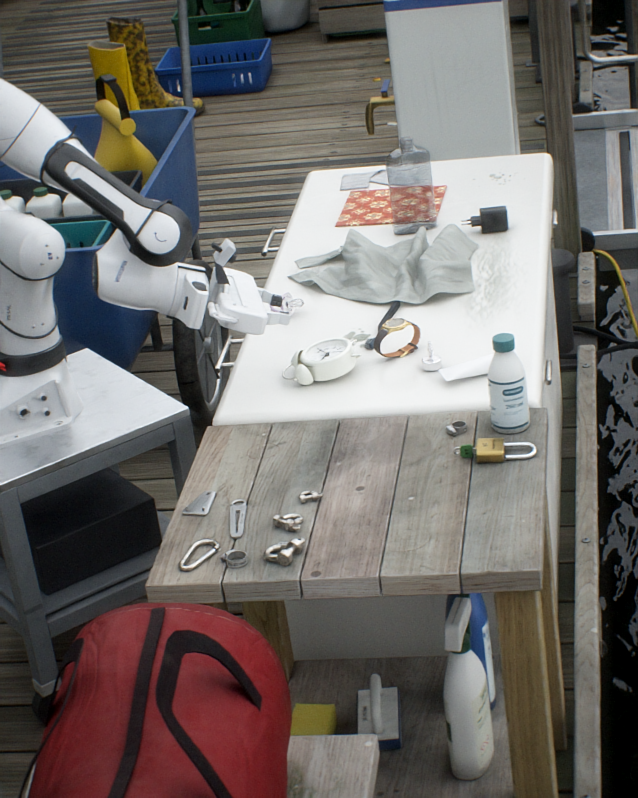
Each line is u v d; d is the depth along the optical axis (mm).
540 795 2683
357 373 3093
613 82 9784
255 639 2281
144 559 3390
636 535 5674
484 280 3380
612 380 6643
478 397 2956
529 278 3362
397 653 3188
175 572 2587
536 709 2615
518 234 3561
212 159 6127
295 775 2385
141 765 2018
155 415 3279
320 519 2669
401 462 2793
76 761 2051
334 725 2934
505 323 3198
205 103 6724
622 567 5521
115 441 3224
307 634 3193
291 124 6361
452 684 2730
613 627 5245
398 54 4405
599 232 4986
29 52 7695
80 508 3384
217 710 2120
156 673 2172
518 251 3484
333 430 2917
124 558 3388
